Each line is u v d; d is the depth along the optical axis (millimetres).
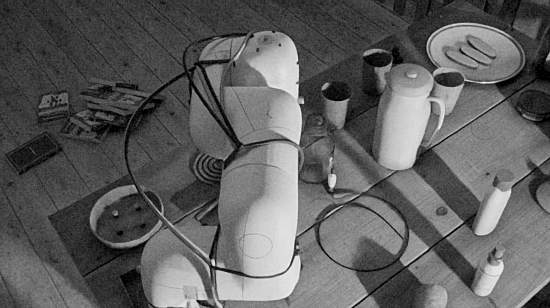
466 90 1471
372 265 1134
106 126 2460
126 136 568
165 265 588
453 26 1622
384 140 1245
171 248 593
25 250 2072
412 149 1247
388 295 1089
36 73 2750
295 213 545
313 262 1143
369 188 1268
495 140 1350
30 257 2051
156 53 2826
